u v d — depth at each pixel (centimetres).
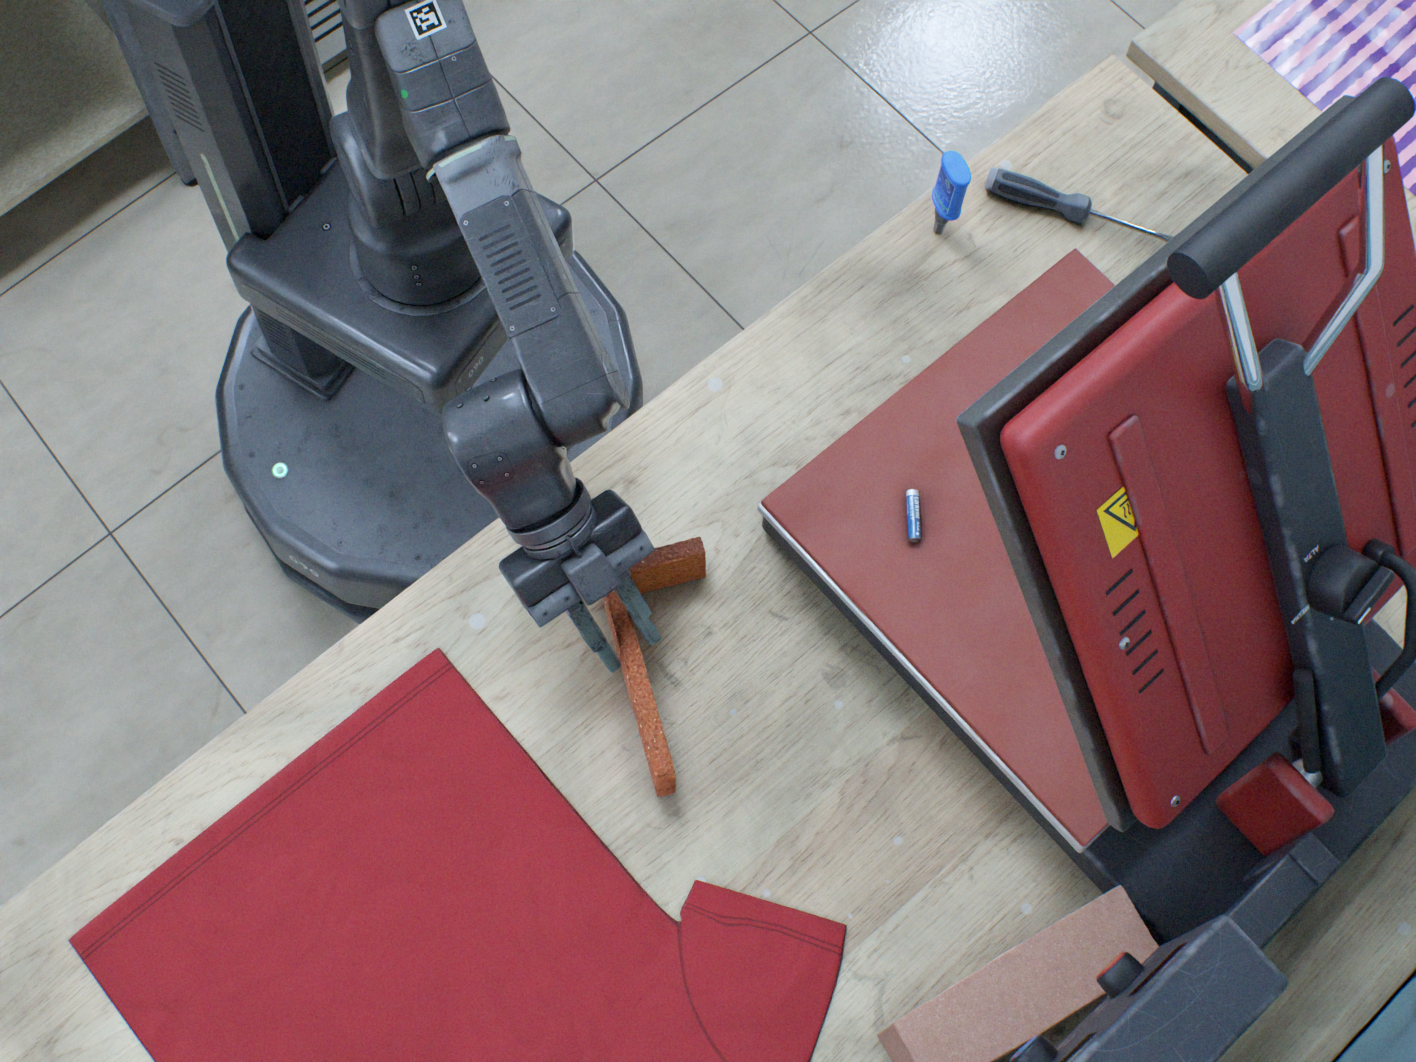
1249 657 113.0
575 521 128.7
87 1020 130.1
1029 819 138.6
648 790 138.9
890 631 132.0
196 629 226.7
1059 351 98.0
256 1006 130.7
